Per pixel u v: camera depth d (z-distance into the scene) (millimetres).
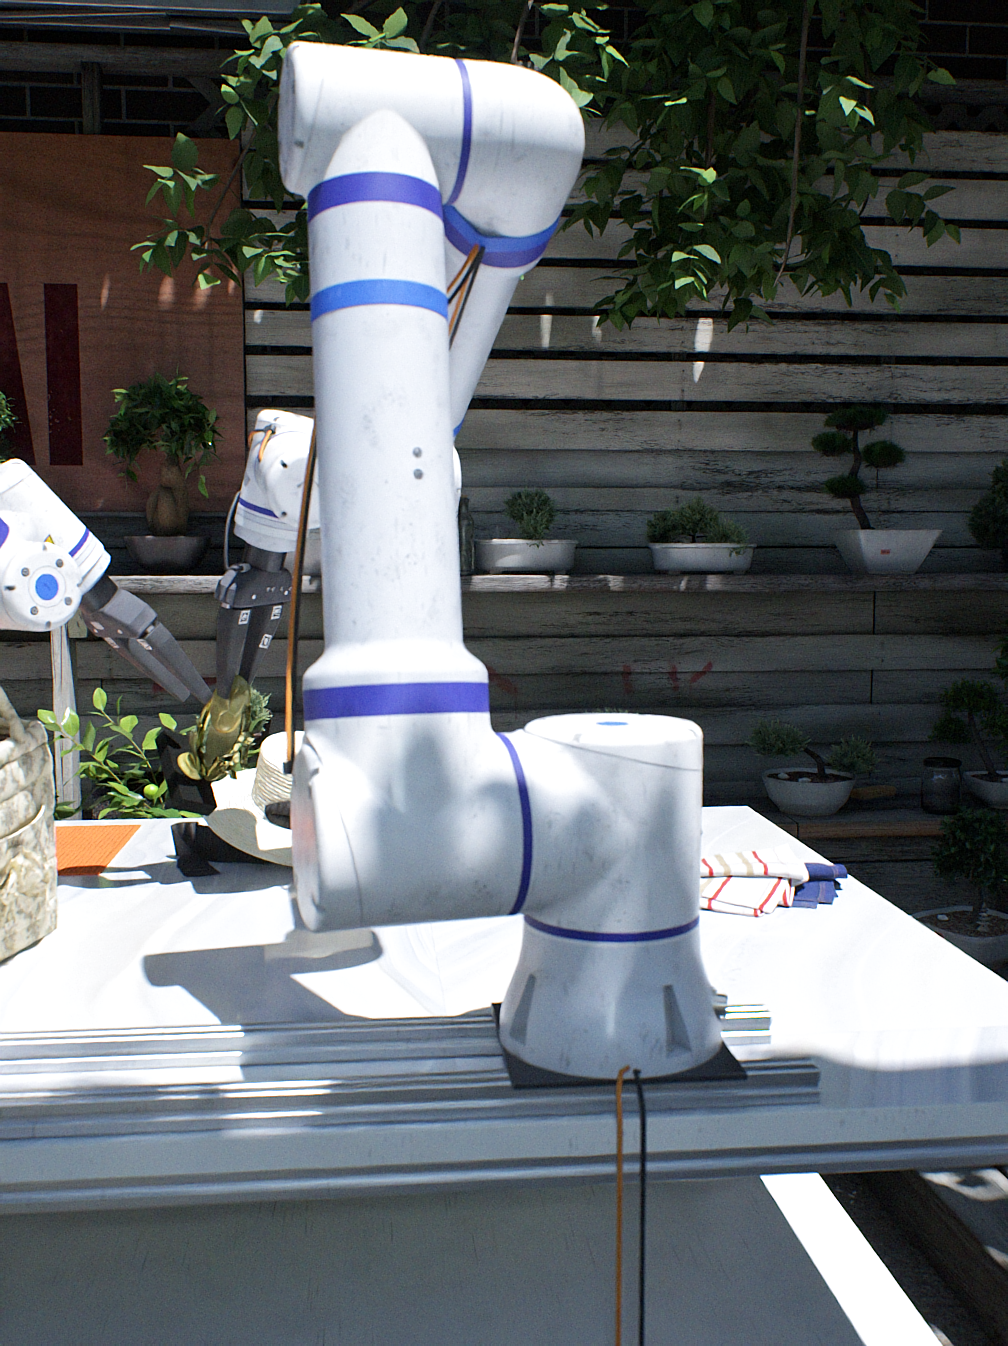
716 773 3288
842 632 3290
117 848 2097
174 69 2994
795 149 2608
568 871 1095
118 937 1627
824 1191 1993
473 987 1442
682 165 2671
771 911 1728
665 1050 1109
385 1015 1356
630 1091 1127
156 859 2034
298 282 2652
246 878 1917
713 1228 1885
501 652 3178
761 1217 1916
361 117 1095
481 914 1106
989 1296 1992
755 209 2764
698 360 3220
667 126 2677
